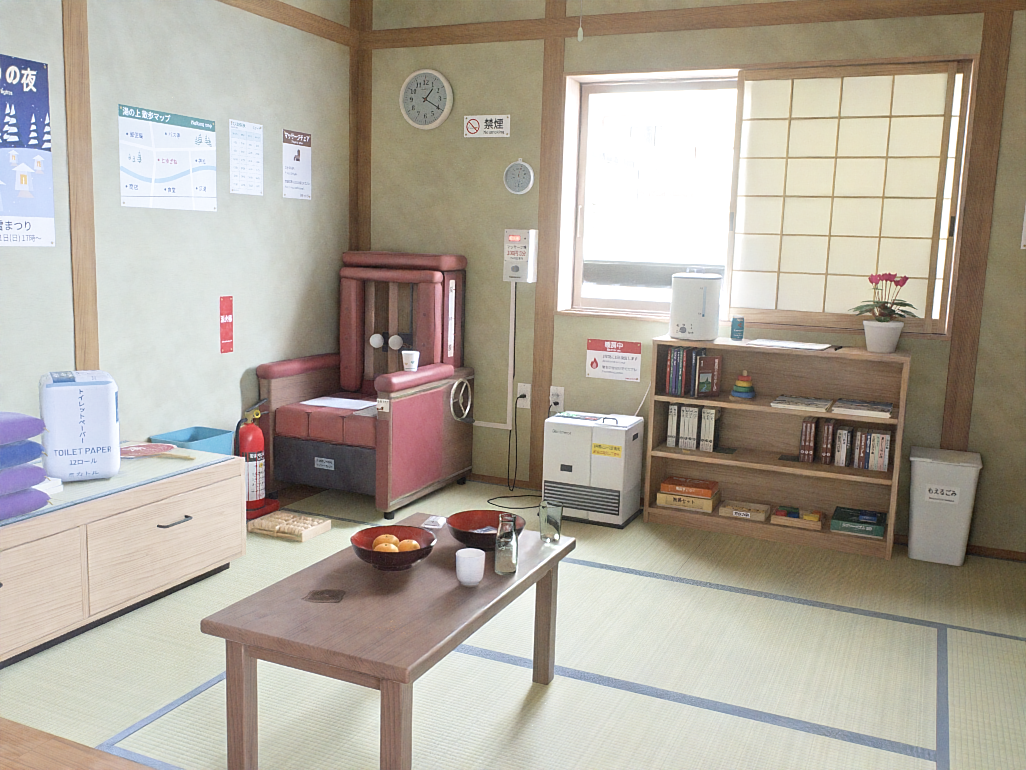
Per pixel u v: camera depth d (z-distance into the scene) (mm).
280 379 4188
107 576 2795
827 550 3787
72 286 3266
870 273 3887
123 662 2620
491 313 4575
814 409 3734
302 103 4328
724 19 3954
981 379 3732
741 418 4132
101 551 2766
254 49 4001
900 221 3816
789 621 3056
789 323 4023
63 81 3159
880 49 3733
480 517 2559
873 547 3726
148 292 3584
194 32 3679
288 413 4122
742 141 4030
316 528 3753
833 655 2811
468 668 2651
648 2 4082
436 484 4325
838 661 2771
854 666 2741
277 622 1944
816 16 3807
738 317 3967
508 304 4532
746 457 3961
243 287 4073
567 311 4399
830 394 3966
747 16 3915
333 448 4054
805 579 3448
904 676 2687
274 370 4123
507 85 4395
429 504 4259
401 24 4580
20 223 3058
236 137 3946
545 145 4349
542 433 4536
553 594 2534
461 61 4475
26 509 2556
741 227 4076
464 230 4579
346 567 2277
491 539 2371
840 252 3924
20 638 2539
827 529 3831
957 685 2642
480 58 4434
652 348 4266
